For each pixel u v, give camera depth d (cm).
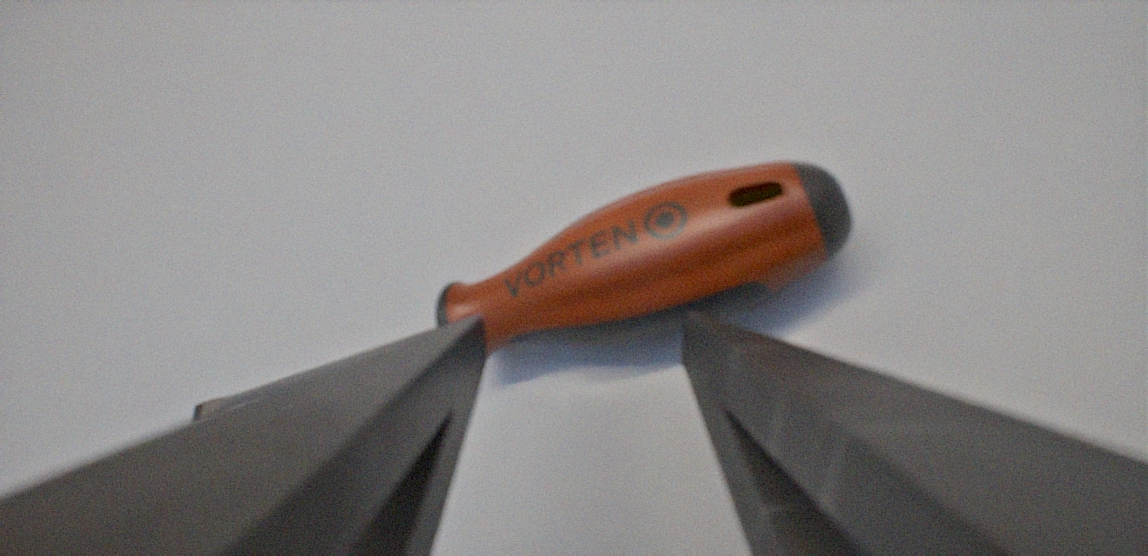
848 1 13.4
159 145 24.0
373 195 17.3
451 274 14.7
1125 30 10.9
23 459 18.0
